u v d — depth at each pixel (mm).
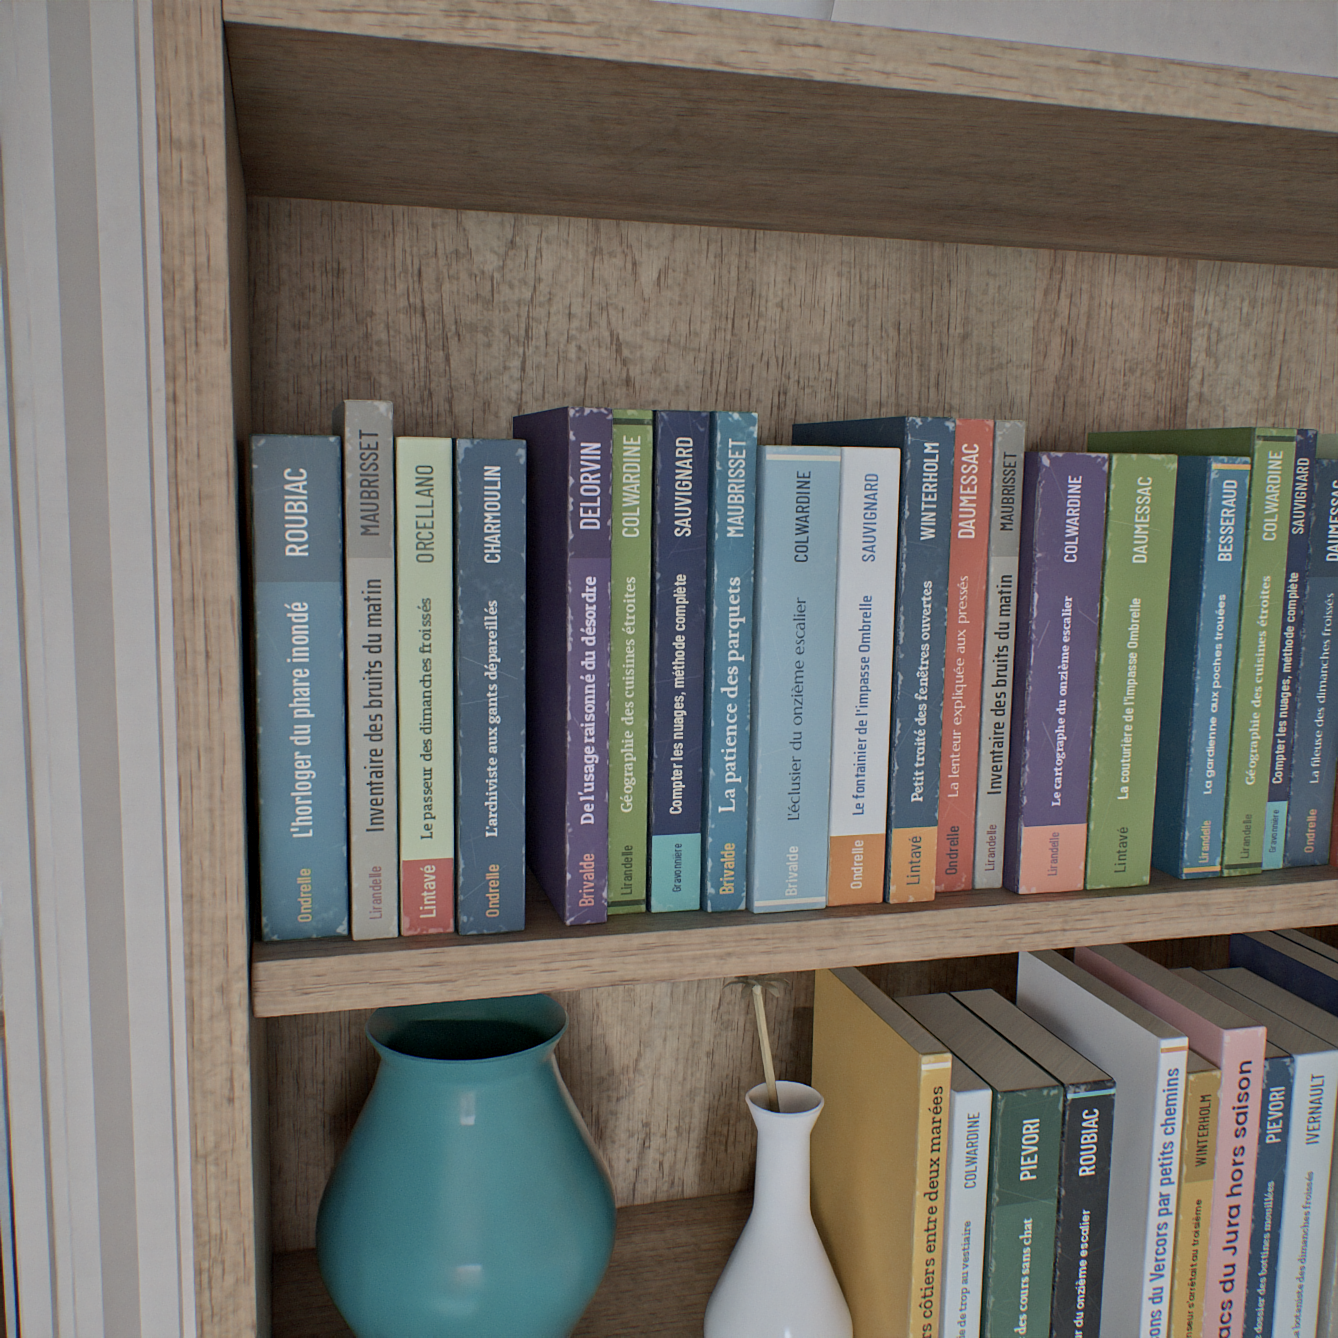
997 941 549
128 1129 751
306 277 703
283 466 470
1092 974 704
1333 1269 637
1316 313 867
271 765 483
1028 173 608
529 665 577
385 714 485
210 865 451
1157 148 558
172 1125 760
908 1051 585
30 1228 740
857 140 553
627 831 524
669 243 750
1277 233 745
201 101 419
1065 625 550
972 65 484
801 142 558
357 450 470
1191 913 573
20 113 657
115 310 695
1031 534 545
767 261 767
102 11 675
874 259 783
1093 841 567
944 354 803
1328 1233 639
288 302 702
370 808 488
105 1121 737
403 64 459
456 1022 696
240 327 539
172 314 425
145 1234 764
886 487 524
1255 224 720
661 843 526
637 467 505
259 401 705
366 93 496
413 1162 616
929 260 792
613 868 524
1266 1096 618
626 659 514
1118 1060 625
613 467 503
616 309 748
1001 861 569
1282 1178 627
